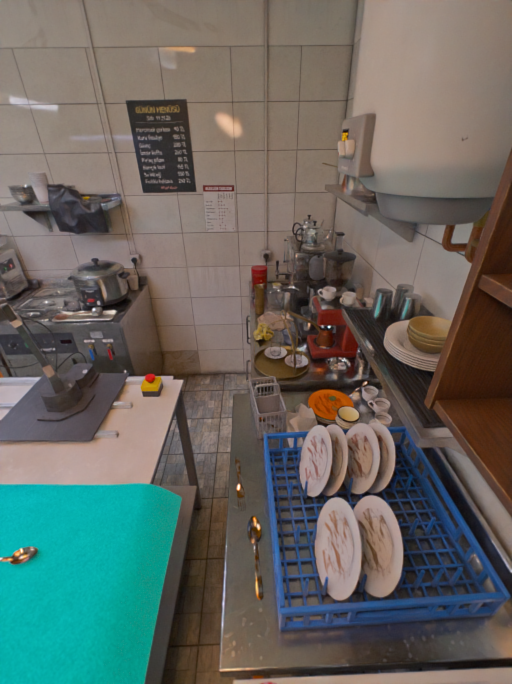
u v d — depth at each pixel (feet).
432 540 2.904
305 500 3.246
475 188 1.804
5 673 2.063
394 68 1.674
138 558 2.676
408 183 1.895
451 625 2.390
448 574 2.642
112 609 2.350
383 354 3.046
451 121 1.605
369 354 3.085
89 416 3.927
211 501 6.260
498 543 2.566
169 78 6.094
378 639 2.328
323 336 5.102
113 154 6.685
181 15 5.649
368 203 3.554
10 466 3.425
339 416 3.717
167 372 9.697
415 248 3.898
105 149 6.659
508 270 1.400
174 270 8.046
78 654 2.124
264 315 6.464
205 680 4.160
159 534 2.912
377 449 3.009
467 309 1.494
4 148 6.598
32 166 6.780
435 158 1.704
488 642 2.306
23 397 4.243
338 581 2.426
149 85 6.139
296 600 2.534
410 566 2.728
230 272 8.119
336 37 5.861
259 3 5.600
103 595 2.405
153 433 3.795
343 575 2.411
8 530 2.838
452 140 1.638
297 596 2.556
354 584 2.232
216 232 7.602
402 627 2.384
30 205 6.401
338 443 3.229
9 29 5.676
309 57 5.996
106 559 2.613
